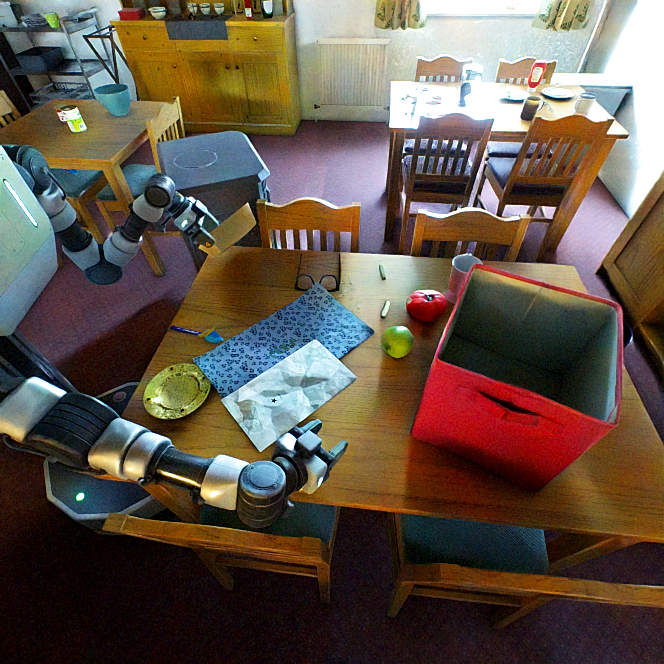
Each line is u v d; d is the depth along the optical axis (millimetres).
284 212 1287
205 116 3679
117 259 1062
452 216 1213
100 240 2358
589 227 2613
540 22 3170
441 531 939
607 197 2878
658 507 709
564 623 1175
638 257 1935
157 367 942
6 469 1524
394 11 3180
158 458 559
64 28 3205
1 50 3718
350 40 3400
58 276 2333
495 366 865
